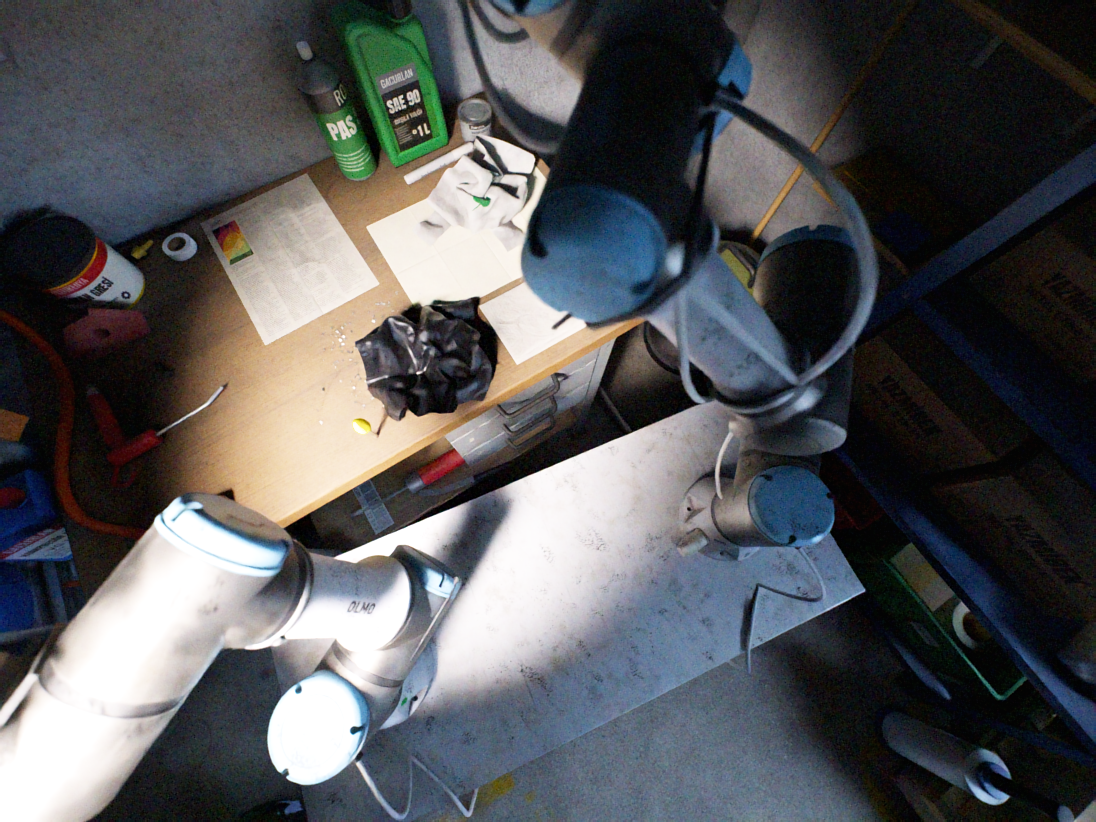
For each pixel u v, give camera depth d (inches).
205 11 22.25
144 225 28.93
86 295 25.08
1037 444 32.83
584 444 59.22
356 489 49.37
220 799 46.89
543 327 26.86
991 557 35.84
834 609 52.85
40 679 8.49
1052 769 40.37
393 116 27.76
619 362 63.04
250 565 9.85
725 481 23.54
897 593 44.60
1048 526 30.63
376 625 15.14
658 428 27.26
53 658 8.62
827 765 47.93
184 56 23.22
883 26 34.72
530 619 23.85
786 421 10.91
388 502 48.98
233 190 30.10
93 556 22.81
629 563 24.76
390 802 21.30
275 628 11.20
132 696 8.76
